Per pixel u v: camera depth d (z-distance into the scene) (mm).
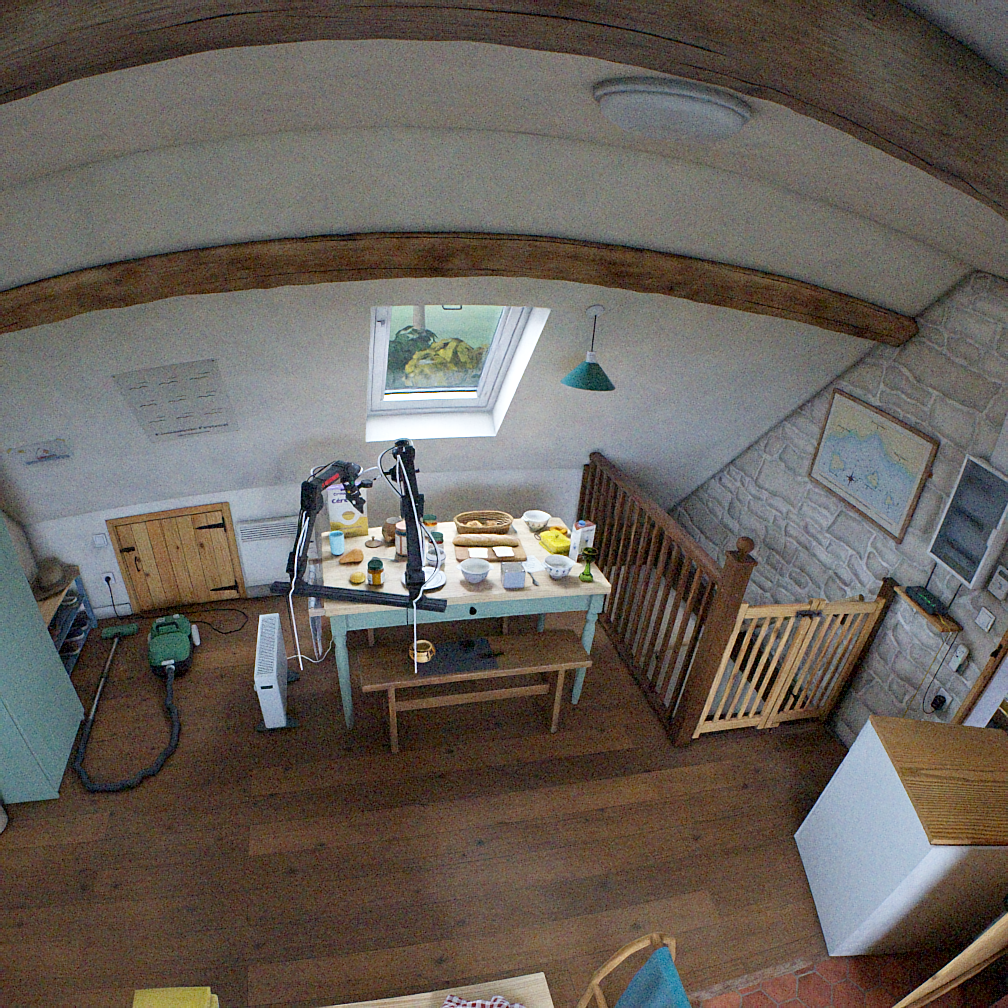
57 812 2657
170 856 2517
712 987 2123
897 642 2619
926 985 1585
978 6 120
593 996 2118
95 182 1184
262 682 2798
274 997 2093
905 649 2572
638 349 2461
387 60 665
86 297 1585
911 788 1813
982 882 1774
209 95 752
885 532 2549
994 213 728
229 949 2221
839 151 793
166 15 207
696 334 2335
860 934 2050
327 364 2386
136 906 2329
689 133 761
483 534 2929
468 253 1731
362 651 2831
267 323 2044
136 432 2609
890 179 857
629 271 1844
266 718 2953
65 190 1172
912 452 2267
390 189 1474
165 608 3922
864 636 2743
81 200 1231
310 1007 2073
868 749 2089
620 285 1922
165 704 3170
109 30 205
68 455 2644
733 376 2684
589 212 1619
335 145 1271
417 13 263
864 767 2107
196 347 2096
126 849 2530
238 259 1604
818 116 374
